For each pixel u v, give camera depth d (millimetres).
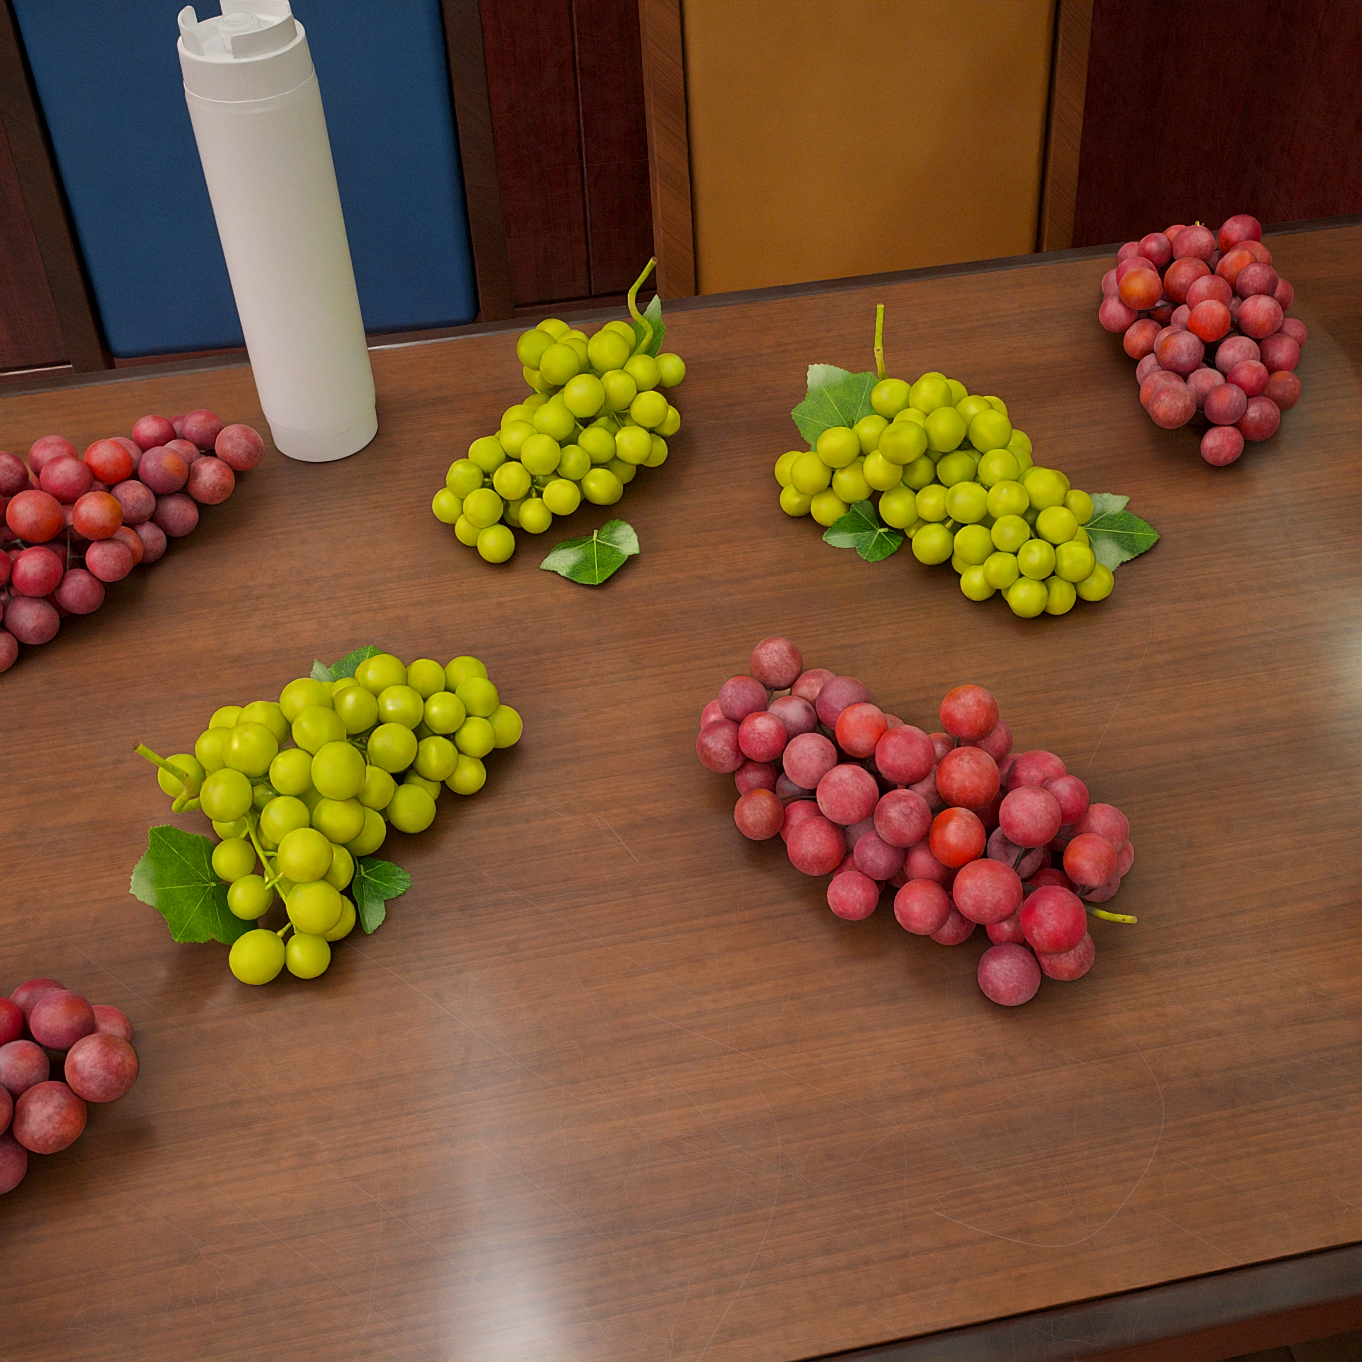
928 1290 603
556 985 707
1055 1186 633
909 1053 678
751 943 720
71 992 654
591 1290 606
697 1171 641
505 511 926
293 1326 599
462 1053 683
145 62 1374
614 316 1104
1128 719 816
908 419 887
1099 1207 626
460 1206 632
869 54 1457
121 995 708
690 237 1516
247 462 933
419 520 946
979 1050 678
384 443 1003
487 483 922
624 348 940
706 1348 590
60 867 762
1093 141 1985
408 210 1482
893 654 854
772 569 907
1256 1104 656
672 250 1519
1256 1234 616
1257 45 1582
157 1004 704
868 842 704
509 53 2030
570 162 2146
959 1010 692
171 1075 678
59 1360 592
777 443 993
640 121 2126
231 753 708
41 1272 617
